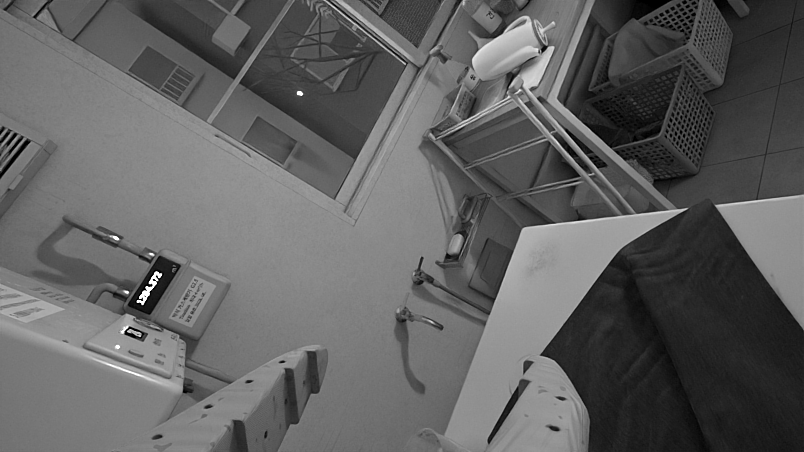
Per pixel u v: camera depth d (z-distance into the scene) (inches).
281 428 3.56
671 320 13.06
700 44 62.98
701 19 69.90
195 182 49.27
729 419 10.65
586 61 79.33
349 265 56.94
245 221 51.41
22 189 41.85
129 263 45.71
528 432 2.70
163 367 25.11
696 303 12.95
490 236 68.07
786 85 57.23
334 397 54.59
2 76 42.16
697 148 61.49
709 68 64.12
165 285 41.67
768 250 12.19
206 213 49.53
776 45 61.66
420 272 59.18
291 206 54.07
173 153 48.48
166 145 48.22
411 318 56.47
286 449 51.43
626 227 16.82
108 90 46.11
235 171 51.35
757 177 54.11
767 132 56.06
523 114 50.38
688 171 61.51
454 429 19.00
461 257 60.79
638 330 14.13
